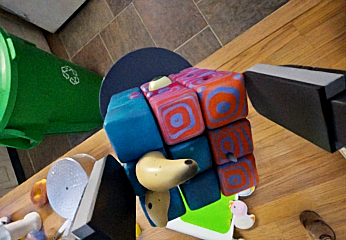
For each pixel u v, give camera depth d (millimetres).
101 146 613
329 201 393
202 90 72
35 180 731
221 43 1351
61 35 1941
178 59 175
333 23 392
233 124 80
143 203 83
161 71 175
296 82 51
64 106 1232
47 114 1130
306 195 407
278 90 59
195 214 480
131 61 167
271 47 434
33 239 733
